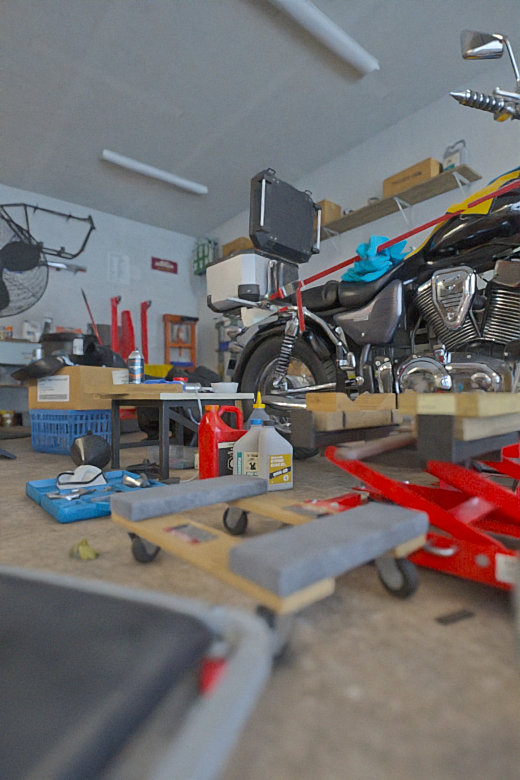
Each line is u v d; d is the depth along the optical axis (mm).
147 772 346
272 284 2074
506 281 1324
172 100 3528
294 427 886
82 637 319
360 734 383
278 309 1972
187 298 6455
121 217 5806
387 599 638
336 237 4381
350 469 861
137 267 5943
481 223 1338
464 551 651
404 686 446
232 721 286
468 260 1436
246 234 5586
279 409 1799
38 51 3022
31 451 2452
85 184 4905
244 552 491
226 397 1693
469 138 3330
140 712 274
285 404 1776
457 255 1461
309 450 1938
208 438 1471
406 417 1433
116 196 5201
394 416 1070
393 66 3178
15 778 207
